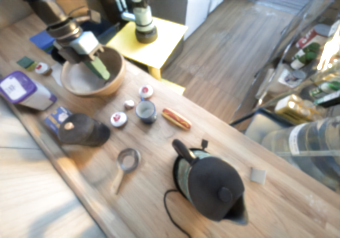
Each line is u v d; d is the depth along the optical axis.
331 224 0.360
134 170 0.444
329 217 0.367
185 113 0.529
